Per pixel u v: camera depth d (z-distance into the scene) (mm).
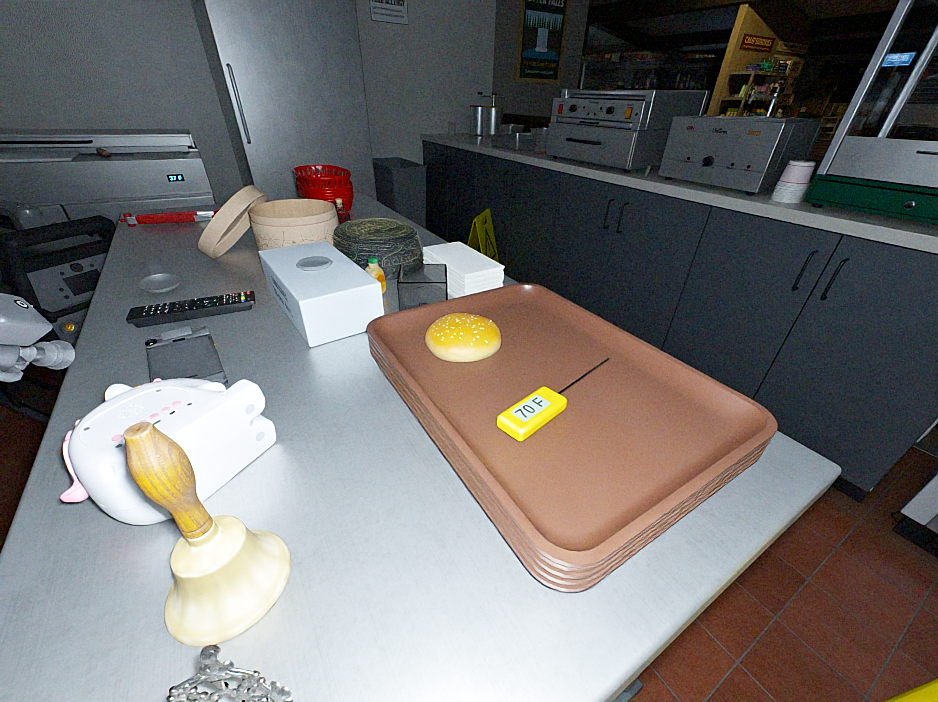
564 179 2118
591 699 251
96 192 1919
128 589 297
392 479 385
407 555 323
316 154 2299
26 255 1136
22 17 2019
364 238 761
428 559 321
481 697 250
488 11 3129
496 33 3238
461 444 353
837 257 1267
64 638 271
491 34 3221
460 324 509
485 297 623
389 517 351
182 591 266
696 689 987
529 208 2413
